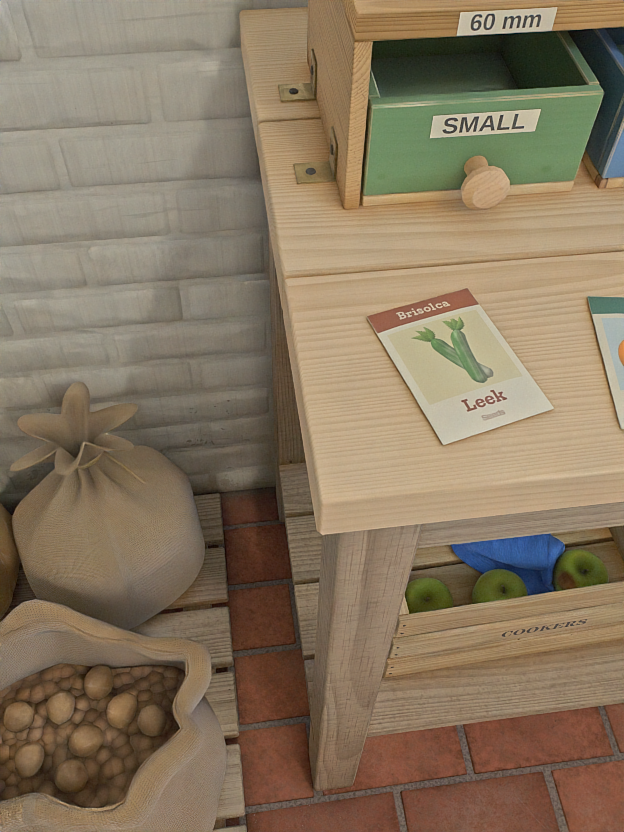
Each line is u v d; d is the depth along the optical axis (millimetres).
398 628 933
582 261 561
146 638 893
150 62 799
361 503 448
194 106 840
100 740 897
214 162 897
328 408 480
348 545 551
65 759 907
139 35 774
